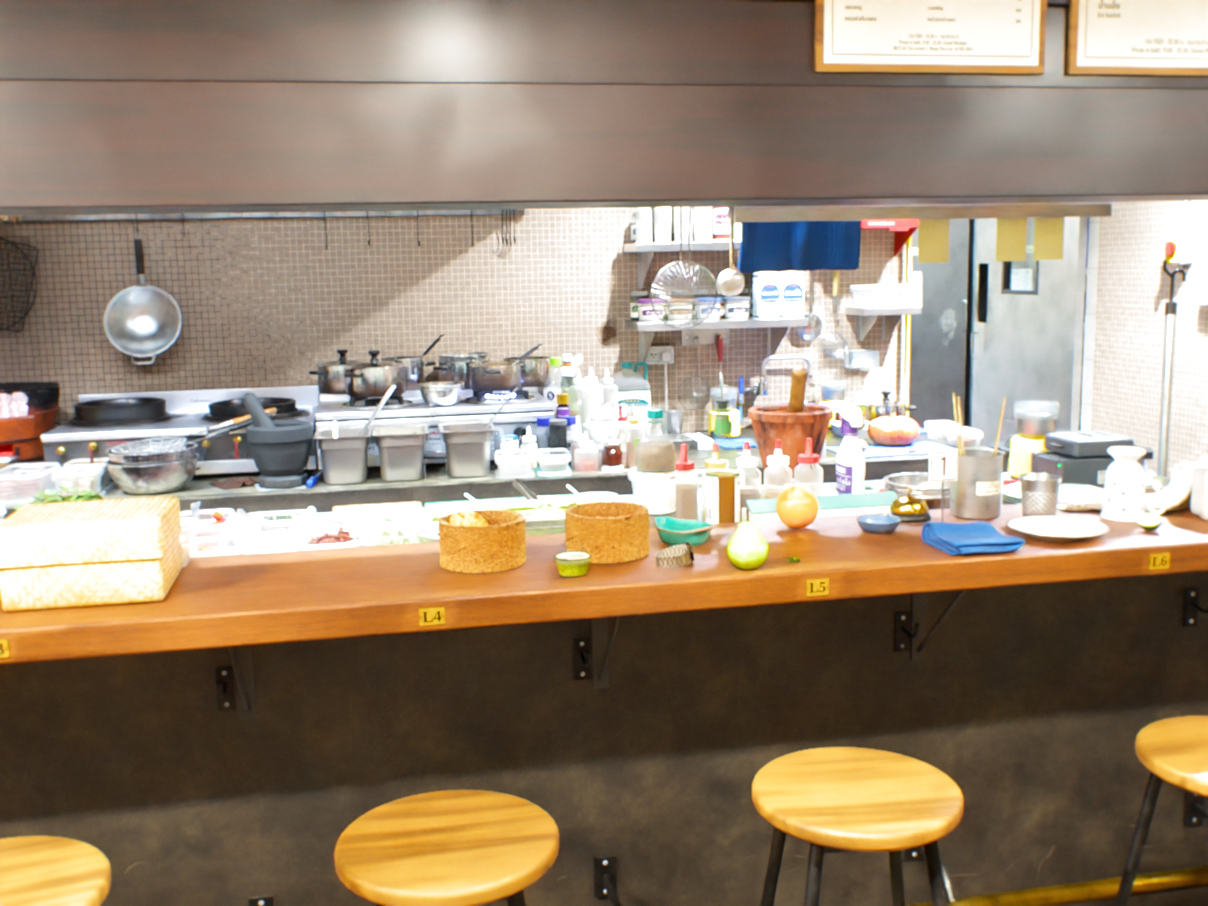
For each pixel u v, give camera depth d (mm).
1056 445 2828
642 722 2278
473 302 4643
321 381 4403
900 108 2163
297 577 2020
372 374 4111
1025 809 2471
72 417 4423
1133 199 2445
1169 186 2289
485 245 4619
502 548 2022
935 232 2685
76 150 1910
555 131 2051
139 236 4374
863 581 2015
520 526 2052
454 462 3909
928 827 1717
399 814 1792
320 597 1894
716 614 2274
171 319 4401
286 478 3777
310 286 4517
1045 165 2233
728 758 2323
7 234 4288
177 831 2137
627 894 2325
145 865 2135
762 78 2136
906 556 2075
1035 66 2219
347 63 1998
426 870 1625
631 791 2295
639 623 2246
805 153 2141
